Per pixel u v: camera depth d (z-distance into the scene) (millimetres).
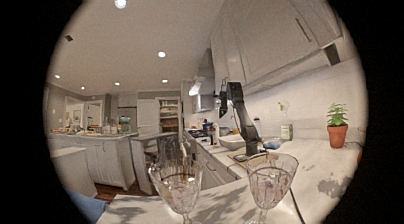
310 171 191
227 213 147
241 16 652
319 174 156
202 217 141
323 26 160
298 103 571
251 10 527
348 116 223
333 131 241
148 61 1883
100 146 1004
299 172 214
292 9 254
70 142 770
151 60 1872
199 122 2904
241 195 201
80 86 1938
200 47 1691
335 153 195
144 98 3570
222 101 855
